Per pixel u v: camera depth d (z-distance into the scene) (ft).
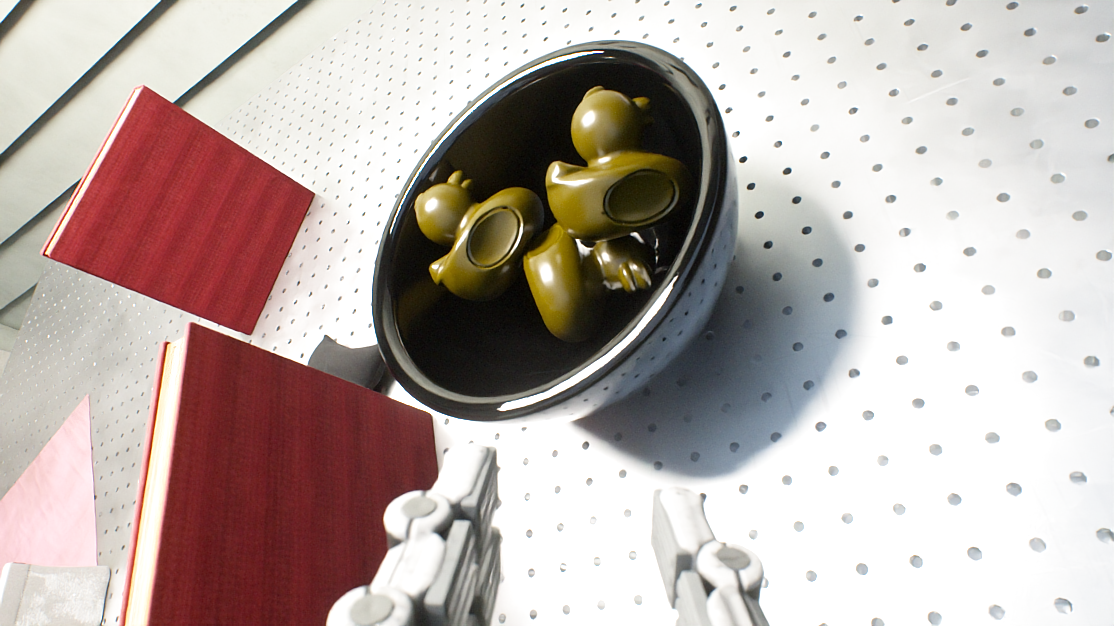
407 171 2.282
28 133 4.129
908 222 1.233
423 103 2.403
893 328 1.174
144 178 2.109
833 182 1.356
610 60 1.293
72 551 2.551
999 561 0.962
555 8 2.166
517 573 1.408
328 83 2.937
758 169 1.469
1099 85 1.141
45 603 2.144
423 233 1.520
